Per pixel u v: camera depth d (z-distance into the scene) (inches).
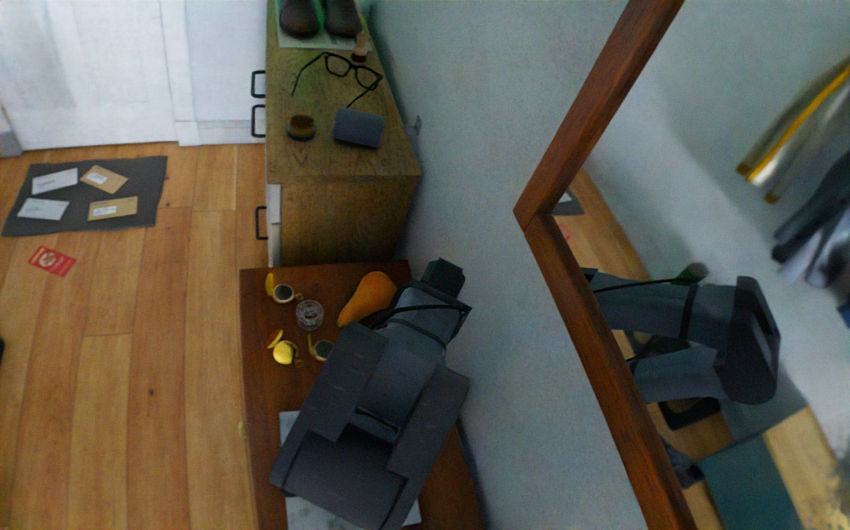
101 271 59.89
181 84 69.34
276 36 37.78
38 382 47.72
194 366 56.06
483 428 25.66
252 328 28.07
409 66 34.09
